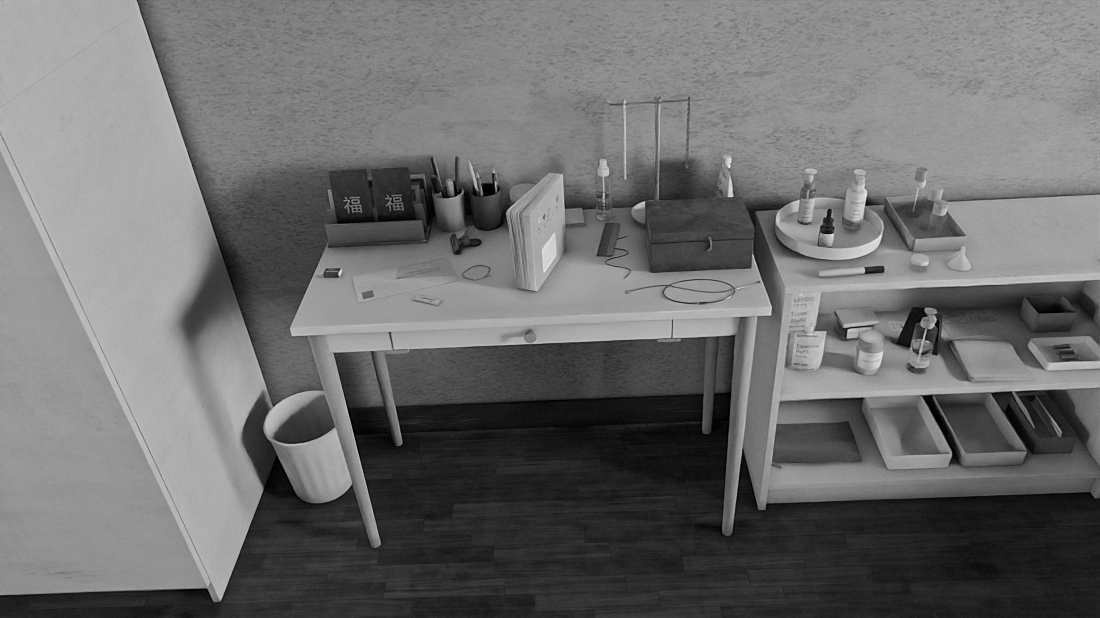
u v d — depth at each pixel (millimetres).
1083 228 1928
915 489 2208
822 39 1865
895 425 2324
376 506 2312
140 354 1762
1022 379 1991
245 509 2257
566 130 1992
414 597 2063
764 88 1930
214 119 1979
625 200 2099
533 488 2333
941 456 2165
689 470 2355
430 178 1963
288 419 2345
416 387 2457
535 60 1895
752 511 2223
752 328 1770
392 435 2481
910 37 1861
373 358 2308
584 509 2261
